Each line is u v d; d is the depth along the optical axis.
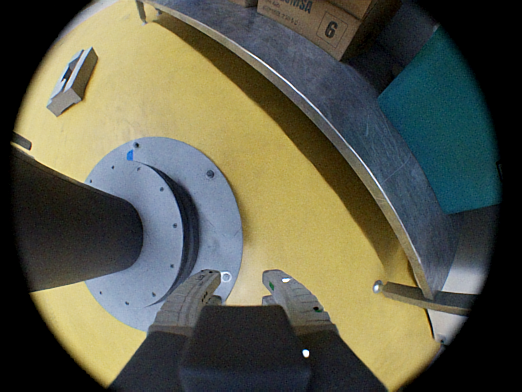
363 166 0.253
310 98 0.270
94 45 0.588
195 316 0.078
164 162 0.406
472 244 0.224
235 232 0.387
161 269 0.262
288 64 0.289
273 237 0.440
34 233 0.057
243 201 0.454
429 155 0.241
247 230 0.437
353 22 0.214
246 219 0.444
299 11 0.277
